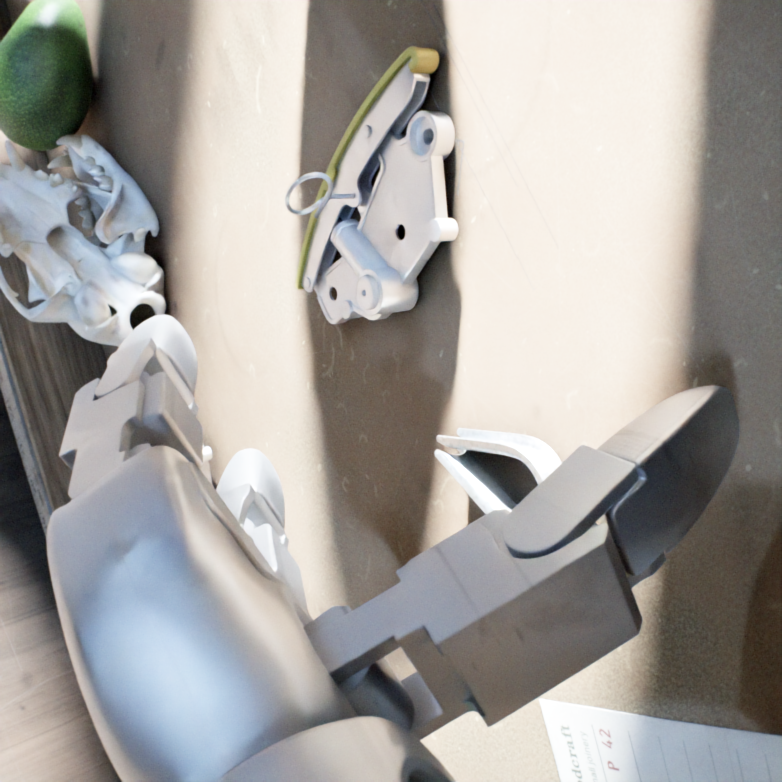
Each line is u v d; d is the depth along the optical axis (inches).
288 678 4.96
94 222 18.46
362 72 11.17
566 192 9.06
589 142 8.68
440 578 5.79
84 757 21.15
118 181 17.21
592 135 8.63
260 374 15.17
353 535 13.98
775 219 7.33
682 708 9.39
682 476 6.11
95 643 5.22
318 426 14.04
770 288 7.52
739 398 8.02
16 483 21.90
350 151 11.19
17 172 16.57
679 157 7.92
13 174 16.54
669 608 9.24
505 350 10.32
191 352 9.77
